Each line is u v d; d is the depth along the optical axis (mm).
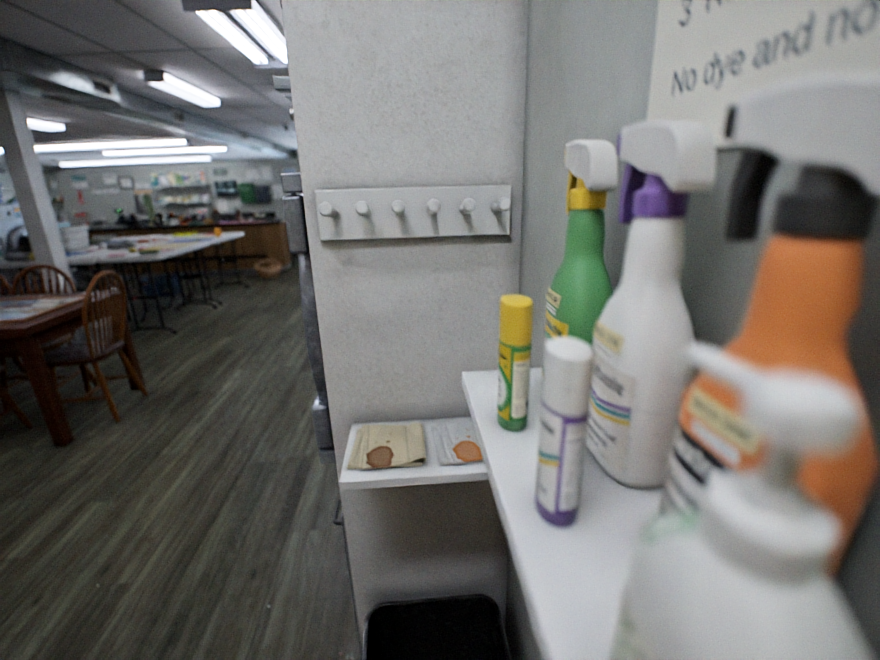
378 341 874
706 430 215
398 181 775
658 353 289
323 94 718
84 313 2442
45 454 2376
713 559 123
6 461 2312
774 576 111
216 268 7590
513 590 1045
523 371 389
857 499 175
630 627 155
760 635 109
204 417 2761
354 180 768
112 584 1559
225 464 2273
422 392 920
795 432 101
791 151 177
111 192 9234
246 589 1541
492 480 357
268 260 7336
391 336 872
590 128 493
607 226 465
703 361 139
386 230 784
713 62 285
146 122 5193
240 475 2181
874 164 146
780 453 112
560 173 597
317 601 1492
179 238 5730
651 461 314
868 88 145
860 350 202
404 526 1037
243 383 3250
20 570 1613
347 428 934
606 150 371
